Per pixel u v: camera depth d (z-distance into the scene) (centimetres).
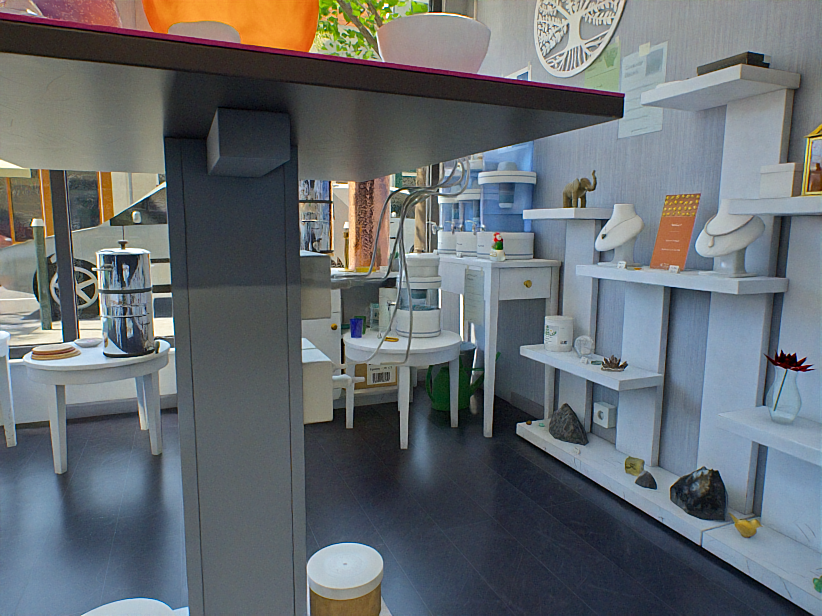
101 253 205.6
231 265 65.8
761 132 157.9
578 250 232.6
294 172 67.2
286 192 67.2
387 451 229.4
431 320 248.5
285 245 68.1
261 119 47.1
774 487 159.3
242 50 36.8
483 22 301.6
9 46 31.9
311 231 270.6
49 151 74.0
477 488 197.3
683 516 167.3
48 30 32.5
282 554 73.1
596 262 225.5
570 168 240.9
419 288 244.6
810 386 148.8
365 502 186.6
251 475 70.1
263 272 67.4
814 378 147.7
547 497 191.0
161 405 281.0
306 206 268.7
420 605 135.8
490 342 239.8
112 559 153.6
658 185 197.4
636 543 163.3
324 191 271.3
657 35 194.7
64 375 200.7
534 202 266.4
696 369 186.4
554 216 214.7
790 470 154.8
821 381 146.1
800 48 150.8
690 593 141.0
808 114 149.8
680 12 185.6
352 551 119.8
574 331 237.5
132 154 76.5
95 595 138.6
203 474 67.8
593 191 228.3
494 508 183.2
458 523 173.7
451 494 192.7
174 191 62.4
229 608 71.3
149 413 222.0
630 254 197.8
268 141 47.5
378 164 86.4
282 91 40.5
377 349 90.6
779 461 157.6
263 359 68.8
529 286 240.3
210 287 65.2
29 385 258.4
